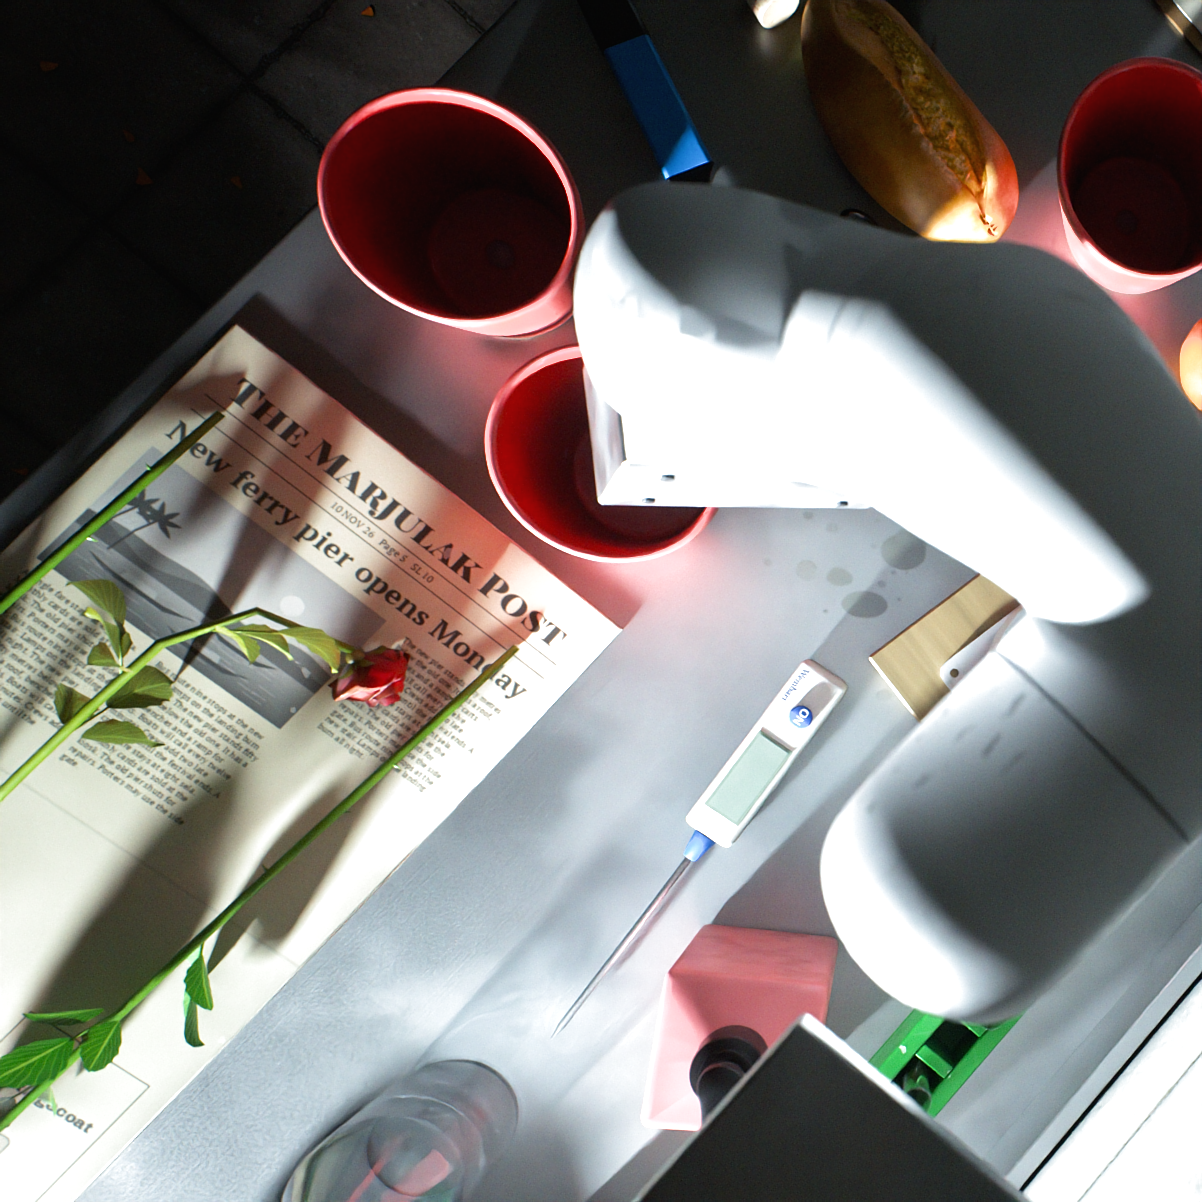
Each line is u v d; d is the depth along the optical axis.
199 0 1.528
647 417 0.450
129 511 0.768
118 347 1.532
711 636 0.824
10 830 0.767
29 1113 0.776
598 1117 0.829
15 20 1.503
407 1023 0.808
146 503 0.769
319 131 1.552
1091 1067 0.826
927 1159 0.453
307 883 0.792
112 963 0.778
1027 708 0.372
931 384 0.335
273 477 0.778
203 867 0.783
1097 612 0.361
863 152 0.776
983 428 0.336
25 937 0.771
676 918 0.830
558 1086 0.824
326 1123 0.804
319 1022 0.800
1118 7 0.847
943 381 0.334
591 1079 0.827
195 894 0.783
